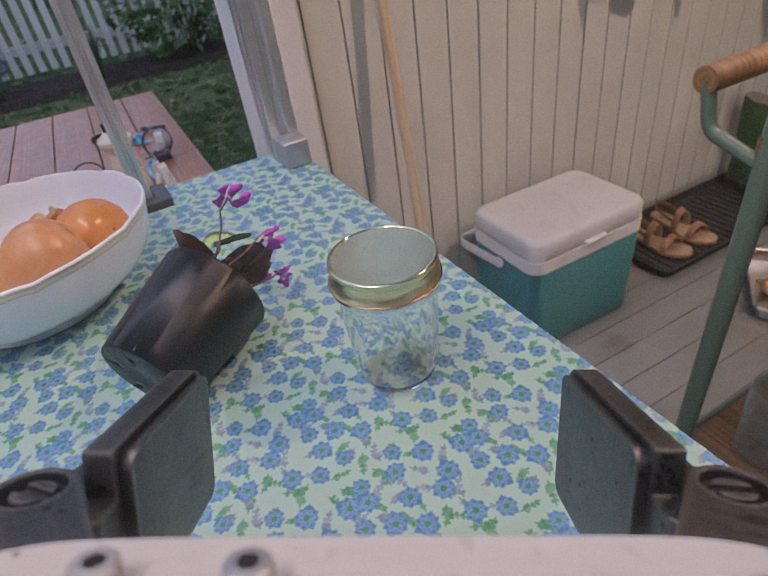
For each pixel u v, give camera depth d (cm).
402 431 35.4
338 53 111.8
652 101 166.3
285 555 5.3
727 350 135.1
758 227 49.3
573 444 11.4
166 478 9.8
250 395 39.7
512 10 126.9
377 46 115.2
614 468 9.4
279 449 35.4
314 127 110.7
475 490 31.3
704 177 200.6
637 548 5.5
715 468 8.3
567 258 128.9
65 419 40.1
